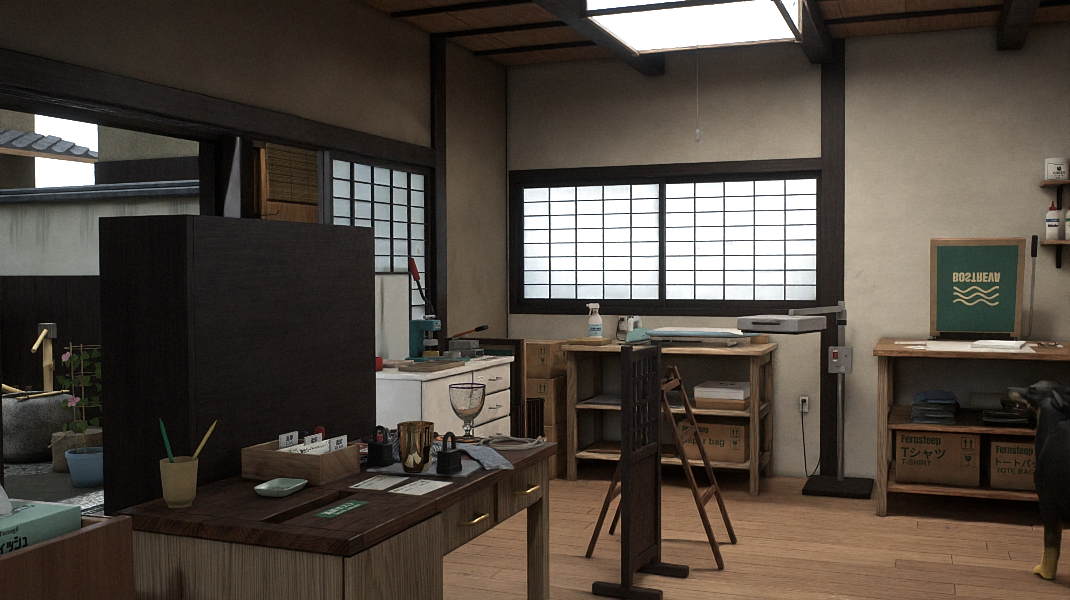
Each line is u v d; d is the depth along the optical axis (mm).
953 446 4760
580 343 5536
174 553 1755
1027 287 5166
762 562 4003
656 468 3842
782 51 5592
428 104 5316
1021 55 5143
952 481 4766
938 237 5319
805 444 5608
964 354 4541
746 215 5777
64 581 1189
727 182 5812
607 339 5589
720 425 5322
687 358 5844
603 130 5993
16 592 1120
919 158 5343
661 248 5909
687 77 5796
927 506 4919
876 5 4783
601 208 6065
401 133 5049
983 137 5223
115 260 2069
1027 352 4458
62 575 1186
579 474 5744
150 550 1775
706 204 5861
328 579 1637
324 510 1806
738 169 5698
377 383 4301
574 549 4208
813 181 5633
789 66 5580
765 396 5618
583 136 6041
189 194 7047
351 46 4607
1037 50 5115
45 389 6691
